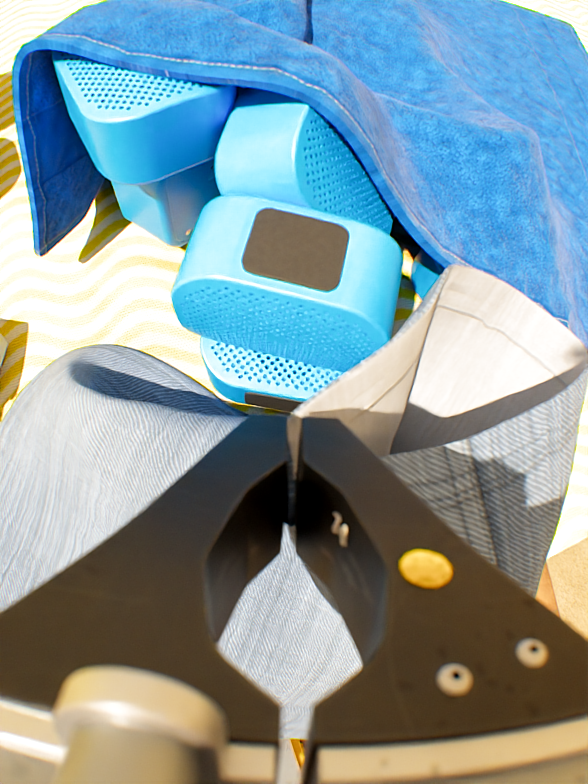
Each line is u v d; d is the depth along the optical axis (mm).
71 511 216
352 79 161
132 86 149
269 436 101
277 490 93
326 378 218
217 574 73
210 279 154
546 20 376
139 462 200
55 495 218
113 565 62
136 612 55
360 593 76
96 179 245
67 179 218
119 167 170
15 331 252
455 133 208
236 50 144
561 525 252
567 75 350
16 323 253
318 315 161
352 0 286
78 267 265
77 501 212
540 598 1029
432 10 352
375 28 283
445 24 346
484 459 135
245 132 162
